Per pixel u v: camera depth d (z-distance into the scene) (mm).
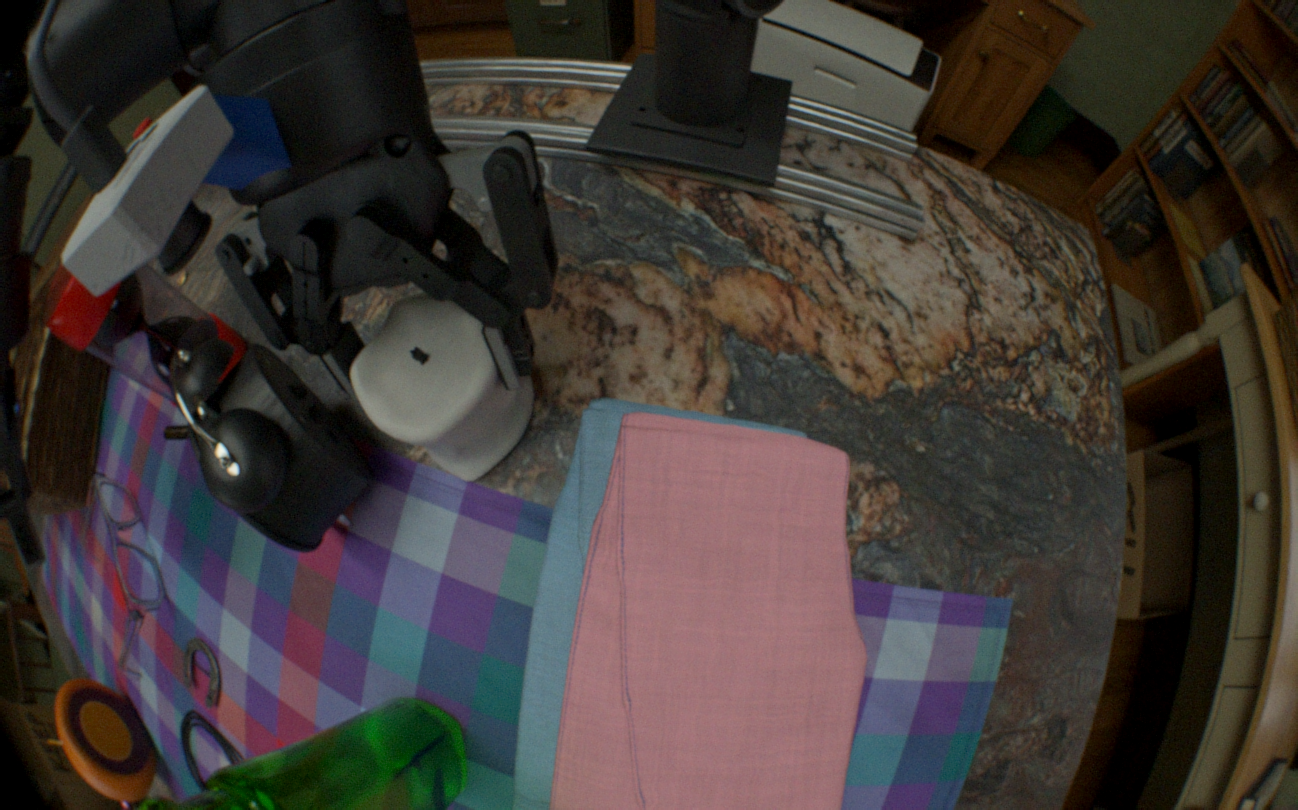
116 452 213
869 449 249
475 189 131
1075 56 1110
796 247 289
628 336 265
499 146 122
